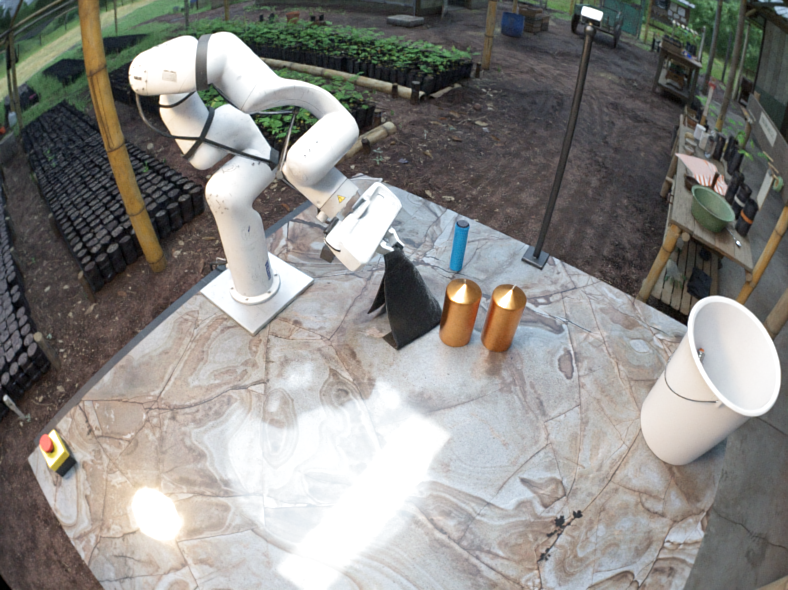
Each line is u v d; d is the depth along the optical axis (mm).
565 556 576
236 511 619
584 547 584
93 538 491
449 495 675
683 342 654
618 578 523
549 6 11094
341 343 901
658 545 557
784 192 1153
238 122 772
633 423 769
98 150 2800
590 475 693
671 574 499
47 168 2656
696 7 12977
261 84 622
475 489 684
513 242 1158
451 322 859
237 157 797
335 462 712
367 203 794
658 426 689
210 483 649
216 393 788
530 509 651
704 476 650
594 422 777
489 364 879
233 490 647
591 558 565
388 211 842
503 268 1084
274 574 542
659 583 492
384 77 3926
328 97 691
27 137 3326
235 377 820
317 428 758
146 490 608
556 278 1067
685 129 2455
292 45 4561
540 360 888
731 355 696
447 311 852
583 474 695
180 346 859
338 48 4401
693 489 634
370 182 1327
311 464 705
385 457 725
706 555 1029
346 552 589
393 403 807
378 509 652
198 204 2353
